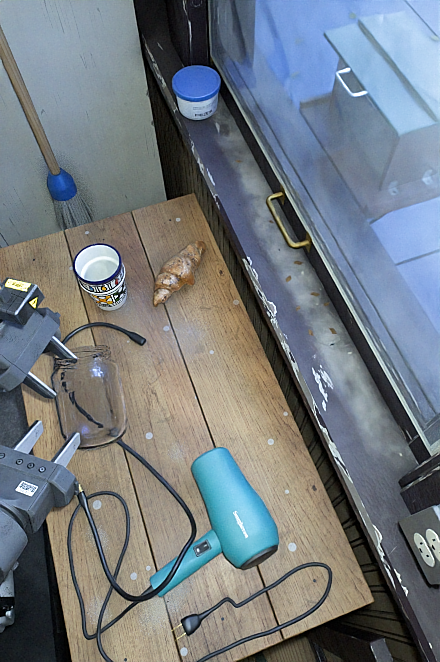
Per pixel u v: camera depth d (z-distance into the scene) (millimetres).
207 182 959
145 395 886
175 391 889
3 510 555
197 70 1005
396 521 672
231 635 720
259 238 888
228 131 1010
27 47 1075
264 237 889
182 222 1060
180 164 1546
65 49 1105
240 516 711
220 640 718
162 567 761
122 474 825
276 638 717
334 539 775
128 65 1184
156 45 1137
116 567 758
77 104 1223
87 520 794
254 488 811
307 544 772
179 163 1558
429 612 624
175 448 843
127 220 1065
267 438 848
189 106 995
